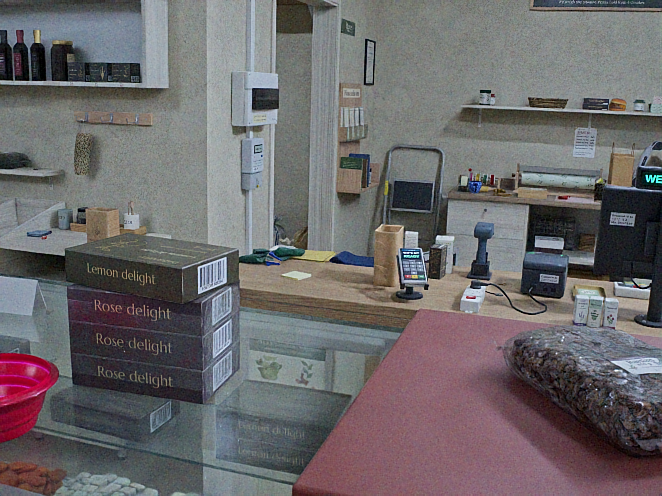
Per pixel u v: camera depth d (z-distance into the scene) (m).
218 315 0.803
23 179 3.274
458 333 0.888
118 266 0.772
